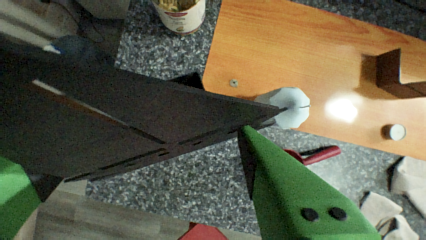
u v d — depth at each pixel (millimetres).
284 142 422
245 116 98
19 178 79
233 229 424
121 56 404
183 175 417
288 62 415
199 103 60
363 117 425
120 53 404
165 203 417
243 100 76
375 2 419
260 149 92
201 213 421
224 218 423
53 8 1051
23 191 81
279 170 75
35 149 54
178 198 418
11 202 75
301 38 414
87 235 1321
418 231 441
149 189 415
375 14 420
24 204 81
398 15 422
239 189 422
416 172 433
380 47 421
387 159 432
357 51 419
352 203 58
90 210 1316
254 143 98
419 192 427
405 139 430
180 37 407
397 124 412
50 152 60
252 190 89
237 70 412
